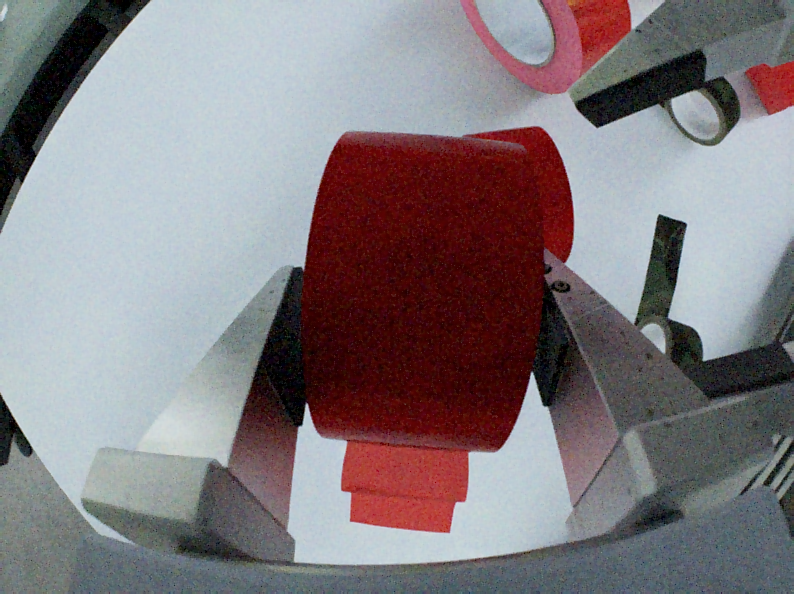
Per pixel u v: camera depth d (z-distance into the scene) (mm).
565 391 71
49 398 320
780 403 52
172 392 308
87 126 301
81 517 1152
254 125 292
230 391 62
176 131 296
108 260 306
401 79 284
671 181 275
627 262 282
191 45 291
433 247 75
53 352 316
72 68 615
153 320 306
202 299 302
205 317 302
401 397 81
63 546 1182
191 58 292
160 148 297
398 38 282
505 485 296
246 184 295
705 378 70
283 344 76
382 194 78
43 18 465
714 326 279
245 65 289
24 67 508
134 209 302
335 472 303
